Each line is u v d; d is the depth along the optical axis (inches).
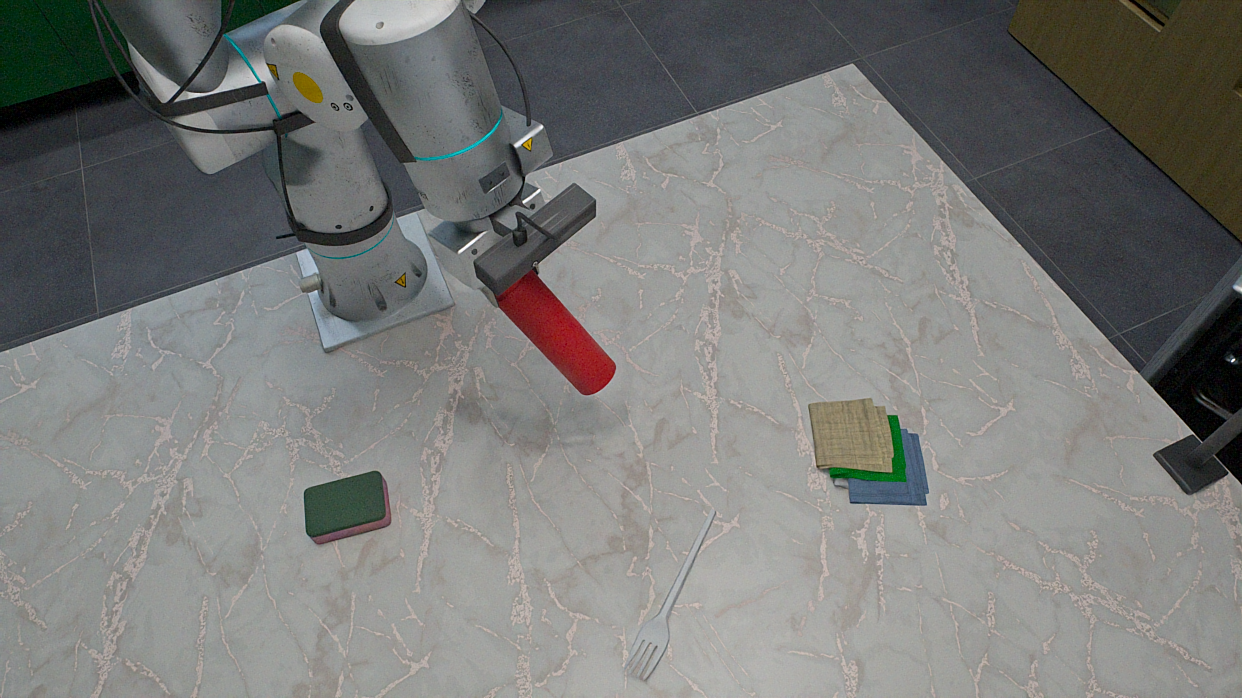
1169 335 85.58
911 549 40.11
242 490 42.88
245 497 42.66
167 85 33.91
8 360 47.71
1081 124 102.39
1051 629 37.91
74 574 40.74
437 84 26.28
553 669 37.65
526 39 114.60
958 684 36.77
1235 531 40.09
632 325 47.66
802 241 50.61
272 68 28.64
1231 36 84.15
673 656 37.79
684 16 116.23
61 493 43.11
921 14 114.84
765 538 40.63
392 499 42.35
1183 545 39.80
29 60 101.31
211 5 33.32
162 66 33.47
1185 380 52.92
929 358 45.86
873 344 46.46
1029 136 101.56
